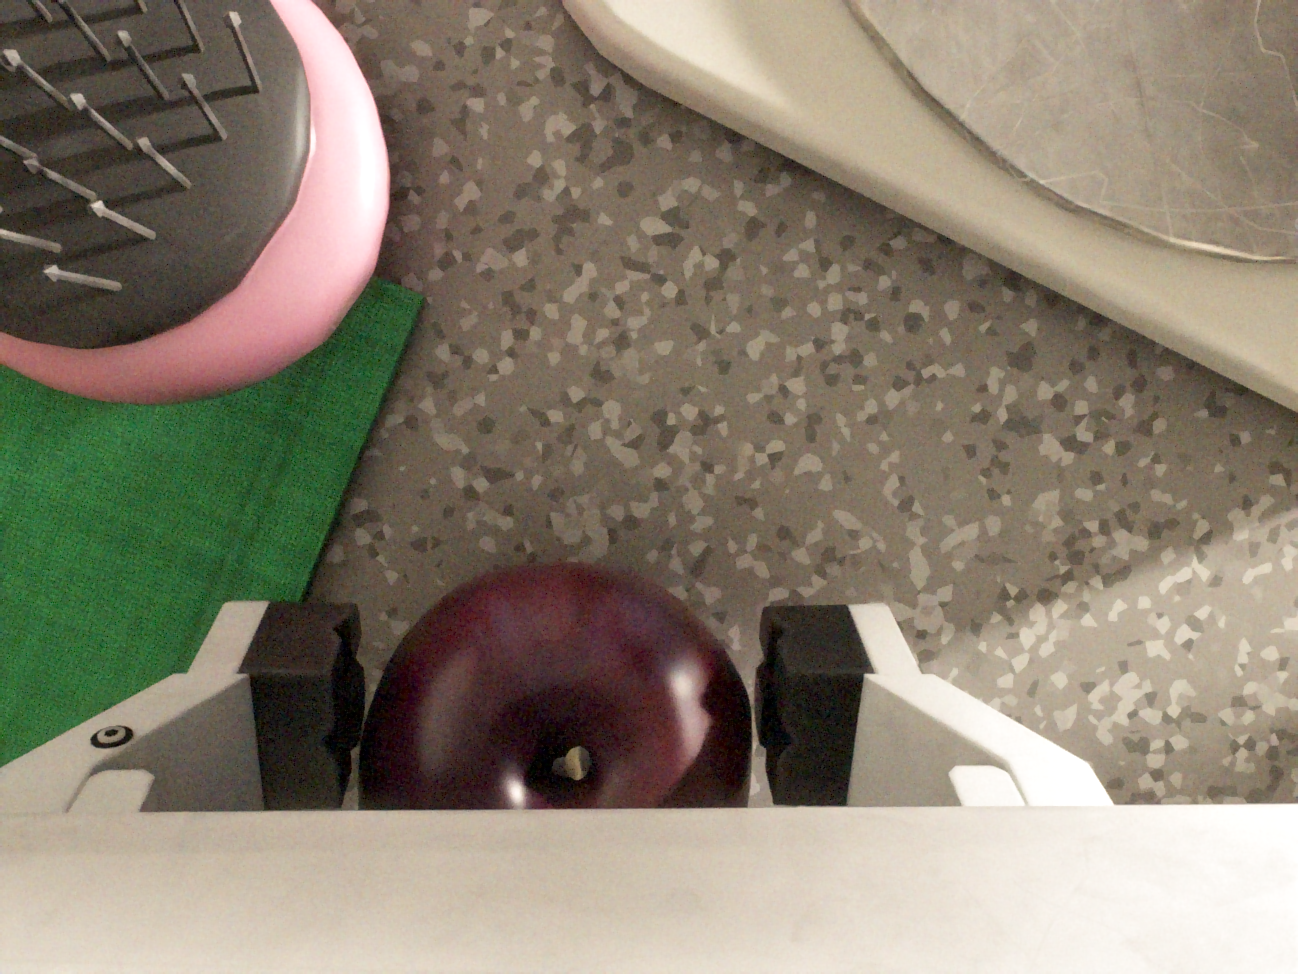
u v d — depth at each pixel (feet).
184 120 0.459
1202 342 0.525
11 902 0.260
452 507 0.558
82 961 0.247
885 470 0.570
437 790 0.387
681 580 0.567
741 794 0.427
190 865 0.272
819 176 0.560
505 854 0.279
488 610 0.414
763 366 0.564
